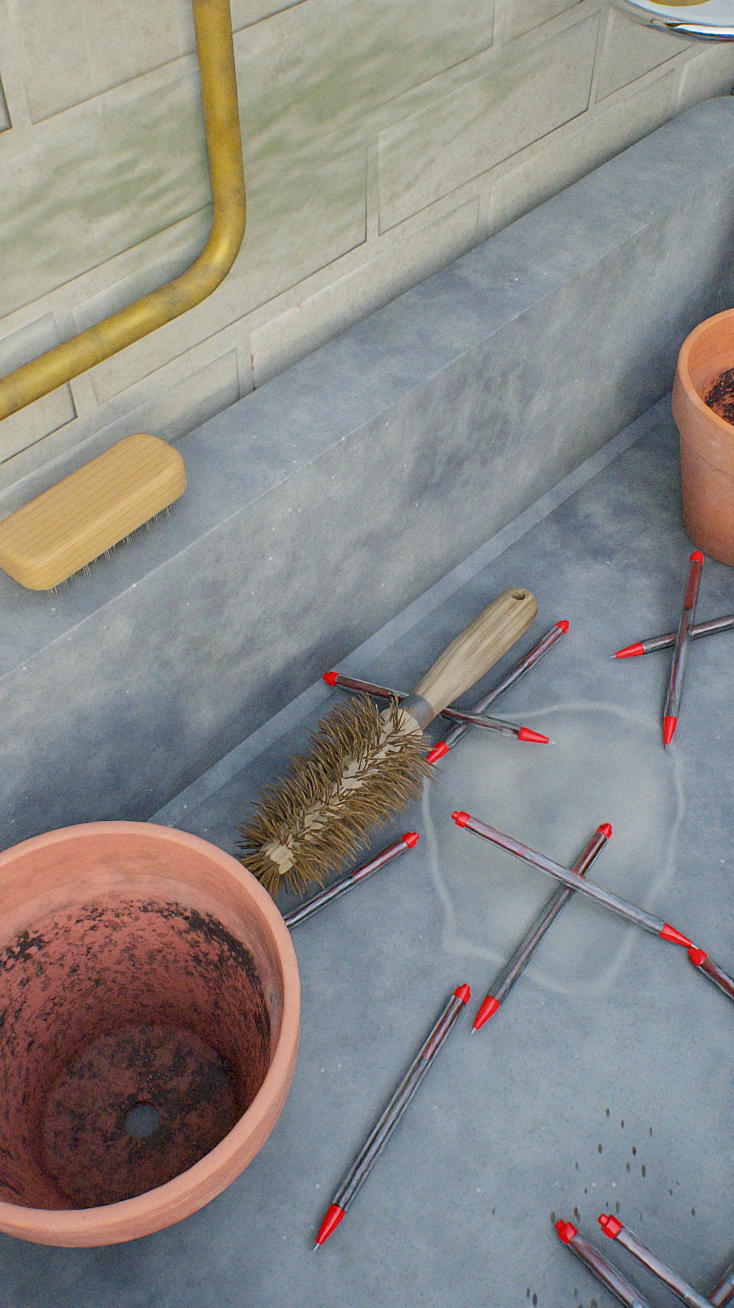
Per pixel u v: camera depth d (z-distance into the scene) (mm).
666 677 743
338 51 587
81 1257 544
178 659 618
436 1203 558
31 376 520
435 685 691
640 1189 562
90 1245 444
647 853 669
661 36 791
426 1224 553
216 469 609
